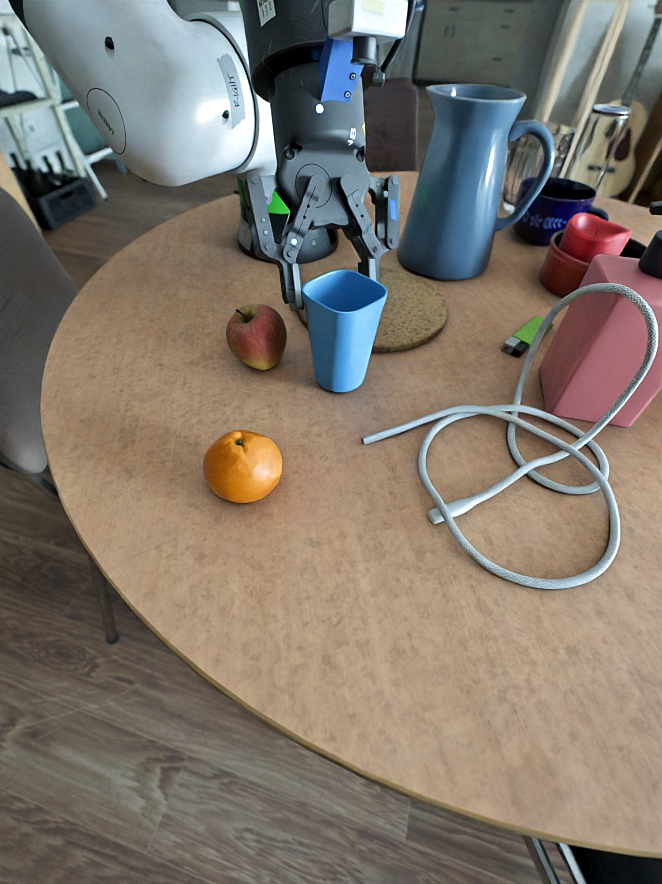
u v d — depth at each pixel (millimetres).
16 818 739
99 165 3184
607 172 2463
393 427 388
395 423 391
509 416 383
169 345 464
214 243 640
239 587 283
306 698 241
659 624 274
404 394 419
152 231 664
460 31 5259
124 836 727
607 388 366
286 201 348
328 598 280
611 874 384
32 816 741
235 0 2905
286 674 249
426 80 5728
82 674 892
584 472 358
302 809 756
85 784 772
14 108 2080
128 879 693
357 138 323
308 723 233
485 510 329
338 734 230
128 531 309
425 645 261
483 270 586
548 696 244
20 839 721
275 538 308
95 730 827
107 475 343
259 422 388
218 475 300
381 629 267
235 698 241
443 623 271
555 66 2468
